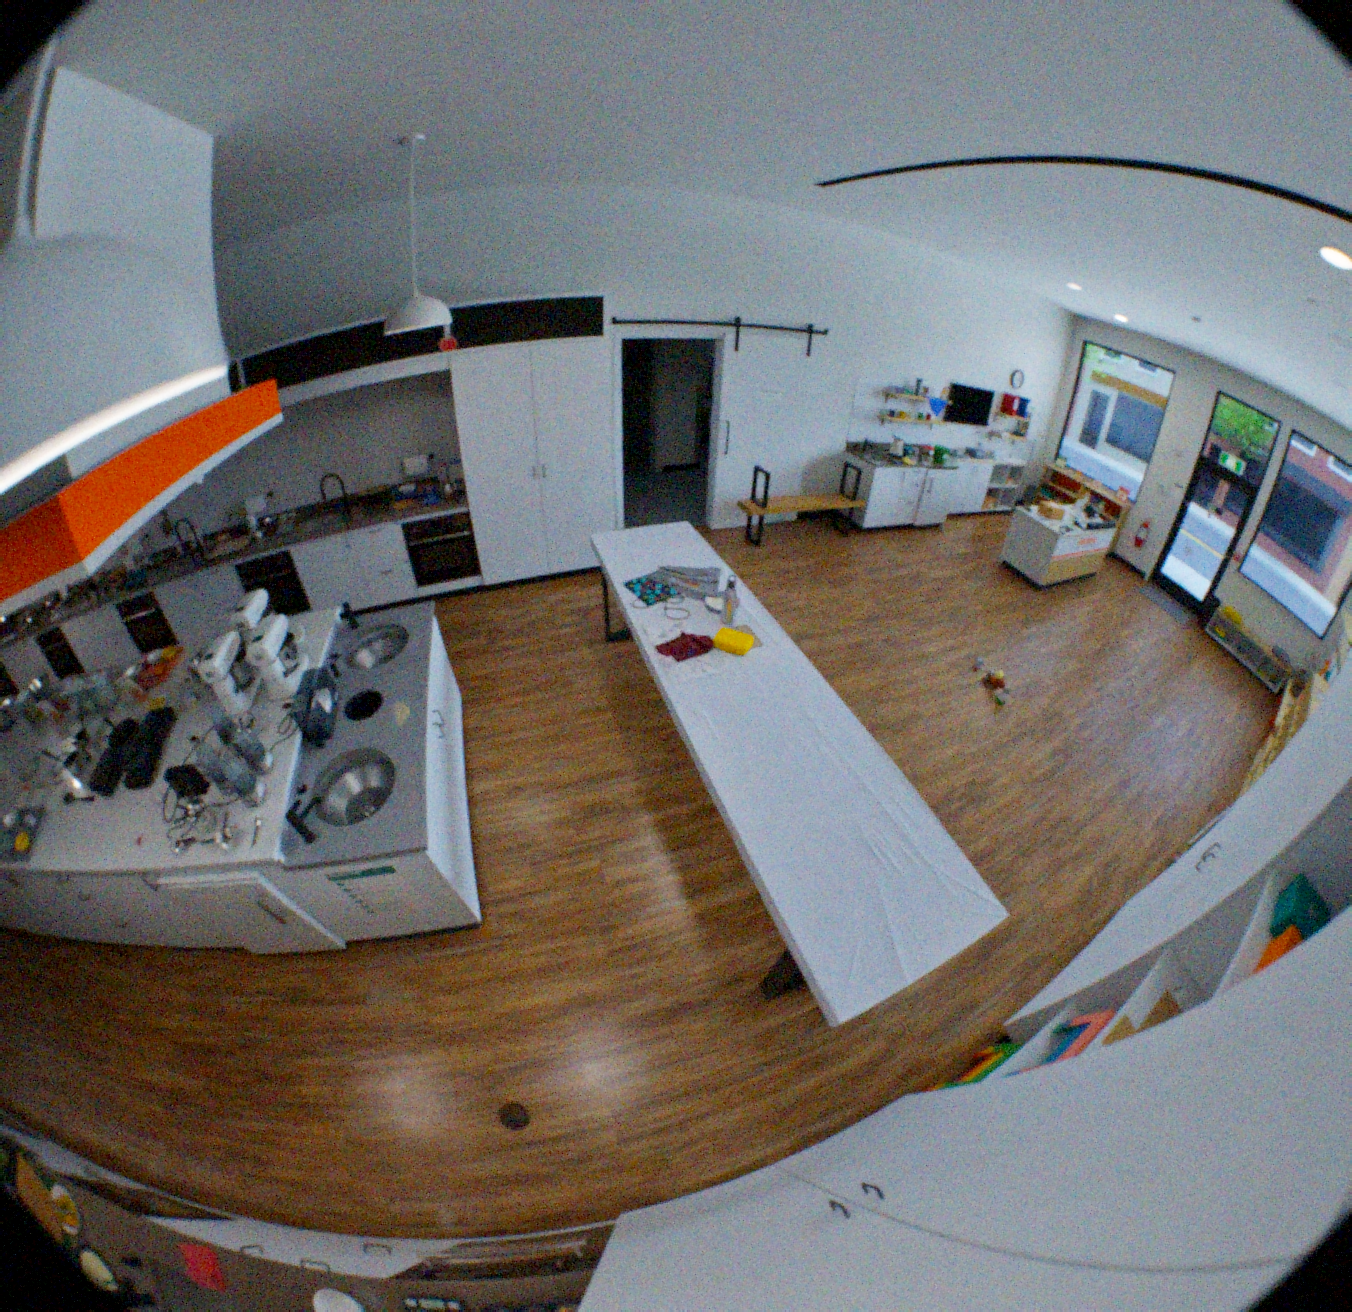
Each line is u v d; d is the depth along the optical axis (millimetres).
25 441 84
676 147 2147
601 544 3472
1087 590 5012
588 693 3349
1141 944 1026
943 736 3111
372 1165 951
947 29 562
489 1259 633
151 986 1153
